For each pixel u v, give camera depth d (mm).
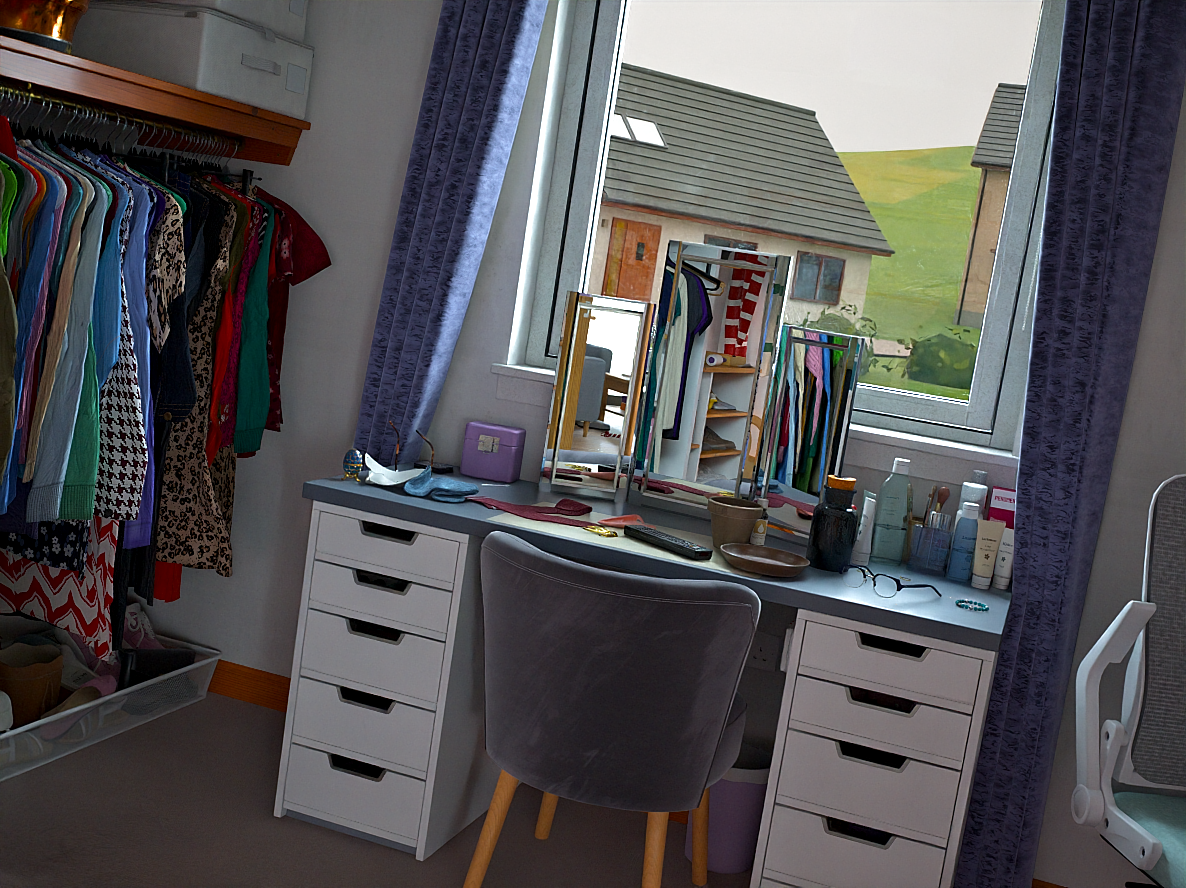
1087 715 2601
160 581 3433
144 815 2918
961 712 2526
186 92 3033
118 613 3164
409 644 2867
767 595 2615
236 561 3690
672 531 2992
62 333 2706
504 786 2724
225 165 3539
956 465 3057
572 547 2736
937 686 2523
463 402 3444
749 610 2529
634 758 2561
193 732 3419
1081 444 2821
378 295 3499
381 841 2945
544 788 2616
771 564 2649
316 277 3552
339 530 2901
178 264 2975
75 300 2744
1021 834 2909
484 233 3308
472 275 3325
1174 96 2783
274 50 3310
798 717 2611
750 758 3175
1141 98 2743
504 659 2649
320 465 3587
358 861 2856
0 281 2482
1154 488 2940
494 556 2625
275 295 3473
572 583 2490
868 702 2575
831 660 2583
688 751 2582
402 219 3270
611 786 2577
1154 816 2488
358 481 3017
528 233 3375
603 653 2510
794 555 2791
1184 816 2501
